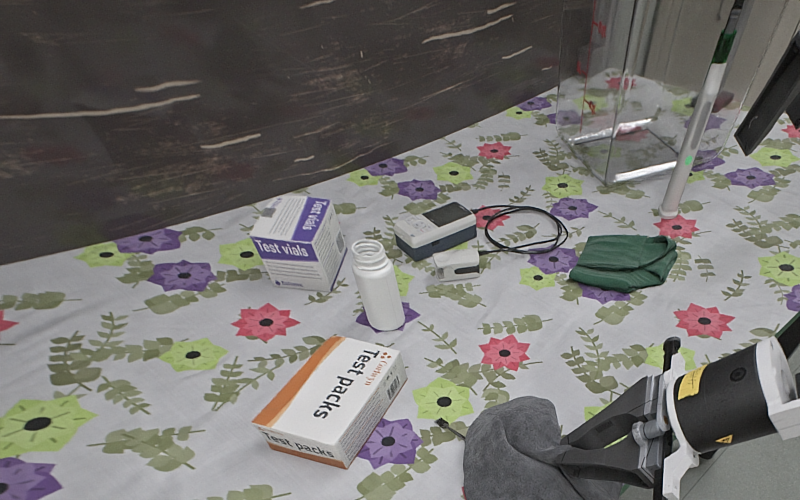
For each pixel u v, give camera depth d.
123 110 0.578
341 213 0.706
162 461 0.425
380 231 0.682
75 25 0.531
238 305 0.566
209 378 0.491
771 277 0.616
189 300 0.566
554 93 0.991
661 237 0.617
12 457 0.424
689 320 0.567
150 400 0.469
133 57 0.565
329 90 0.705
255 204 0.705
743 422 0.252
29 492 0.404
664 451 0.283
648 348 0.537
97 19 0.538
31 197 0.568
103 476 0.415
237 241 0.646
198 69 0.603
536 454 0.363
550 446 0.364
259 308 0.565
